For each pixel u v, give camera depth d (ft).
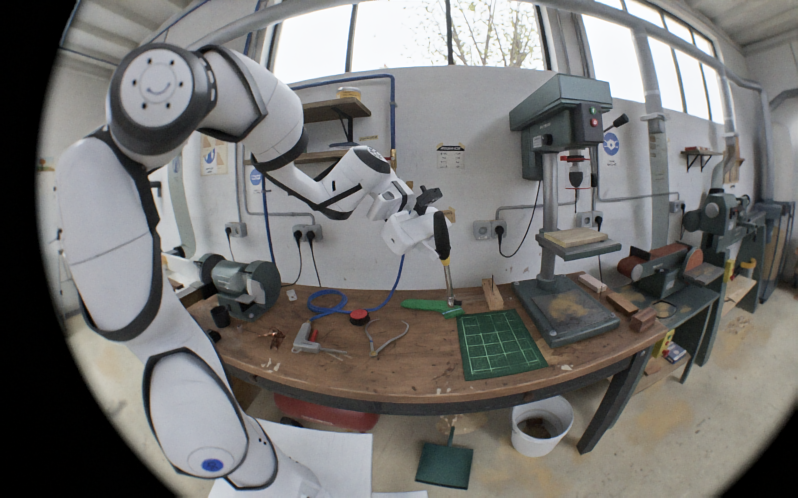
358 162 1.417
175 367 0.268
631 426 1.776
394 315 2.400
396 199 1.589
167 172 2.861
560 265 3.412
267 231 2.942
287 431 0.834
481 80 3.190
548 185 2.581
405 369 1.553
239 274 1.880
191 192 2.952
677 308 2.159
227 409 0.297
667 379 2.355
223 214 3.037
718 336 2.548
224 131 0.680
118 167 0.229
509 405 1.475
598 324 1.725
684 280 2.323
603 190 3.392
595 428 1.641
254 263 1.964
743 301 2.793
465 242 3.298
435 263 3.290
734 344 1.991
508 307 2.490
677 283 2.526
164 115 0.290
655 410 1.837
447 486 1.481
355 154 1.429
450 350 1.809
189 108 0.366
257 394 2.495
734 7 2.279
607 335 1.649
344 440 0.910
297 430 0.876
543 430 2.246
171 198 2.902
